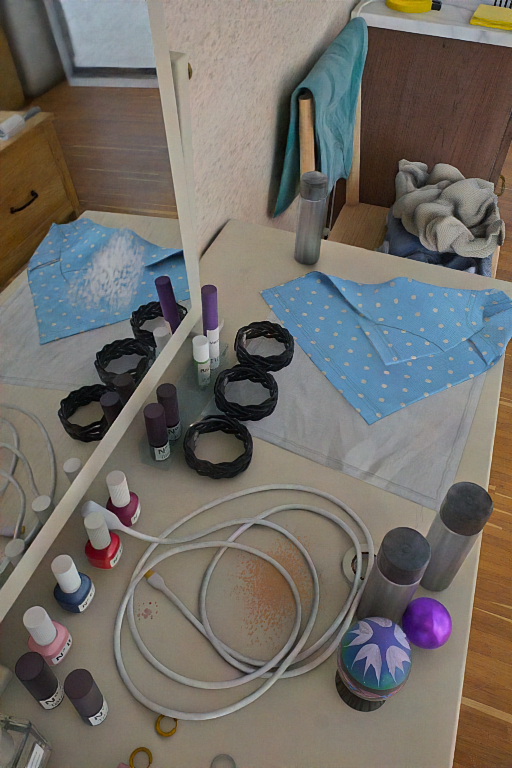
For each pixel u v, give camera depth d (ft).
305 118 3.520
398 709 1.670
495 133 4.910
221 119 2.888
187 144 2.051
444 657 1.766
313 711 1.661
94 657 1.741
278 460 2.217
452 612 1.855
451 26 4.462
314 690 1.697
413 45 4.677
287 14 3.370
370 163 5.446
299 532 2.024
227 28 2.673
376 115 5.137
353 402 2.399
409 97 4.947
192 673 1.719
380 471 2.192
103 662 1.732
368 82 4.977
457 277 2.973
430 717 1.658
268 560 1.937
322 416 2.358
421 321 2.696
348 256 3.066
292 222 4.819
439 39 4.589
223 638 1.786
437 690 1.705
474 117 4.882
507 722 3.888
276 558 1.958
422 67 4.761
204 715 1.630
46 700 1.591
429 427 2.333
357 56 4.258
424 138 5.131
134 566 1.929
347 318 2.728
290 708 1.665
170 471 2.173
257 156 3.547
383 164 5.411
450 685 1.715
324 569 1.939
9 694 1.670
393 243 4.460
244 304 2.796
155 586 1.857
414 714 1.662
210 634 1.760
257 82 3.213
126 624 1.806
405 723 1.647
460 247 3.998
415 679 1.723
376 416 2.354
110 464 2.187
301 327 2.683
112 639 1.776
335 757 1.589
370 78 4.950
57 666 1.722
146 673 1.716
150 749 1.590
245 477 2.164
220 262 3.005
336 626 1.802
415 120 5.056
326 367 2.524
